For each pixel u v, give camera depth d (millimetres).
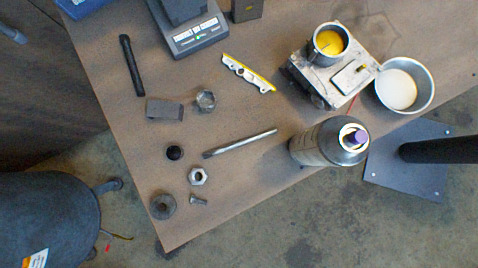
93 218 1010
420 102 418
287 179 420
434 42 460
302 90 432
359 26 465
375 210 1320
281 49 457
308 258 1281
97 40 460
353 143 241
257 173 421
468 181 1345
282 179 420
